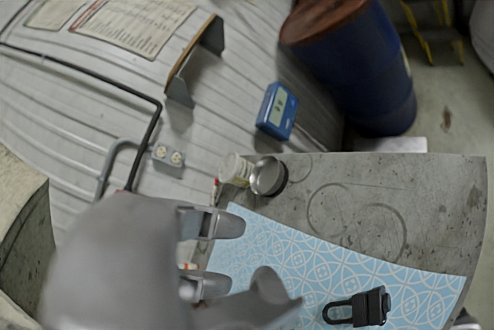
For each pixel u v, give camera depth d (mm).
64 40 258
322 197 255
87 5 258
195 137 586
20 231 56
